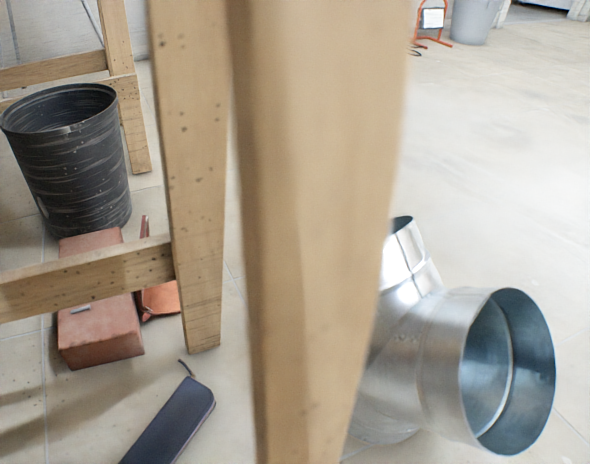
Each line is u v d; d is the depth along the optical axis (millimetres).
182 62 233
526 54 1749
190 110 261
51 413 492
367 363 375
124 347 540
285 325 136
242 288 660
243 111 102
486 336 392
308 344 146
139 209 843
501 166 926
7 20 1416
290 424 174
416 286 364
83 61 1006
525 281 628
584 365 496
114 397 512
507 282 630
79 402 506
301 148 104
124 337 526
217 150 295
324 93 98
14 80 971
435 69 1530
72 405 502
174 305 633
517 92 1334
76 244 669
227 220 802
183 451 453
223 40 231
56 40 1530
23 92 1494
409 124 1119
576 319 557
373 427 417
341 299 139
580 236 708
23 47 1500
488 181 875
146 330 600
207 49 232
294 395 161
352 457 435
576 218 753
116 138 695
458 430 283
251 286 135
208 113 268
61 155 622
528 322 342
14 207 871
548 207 787
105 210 733
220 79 251
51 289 384
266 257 118
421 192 850
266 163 102
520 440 302
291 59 91
